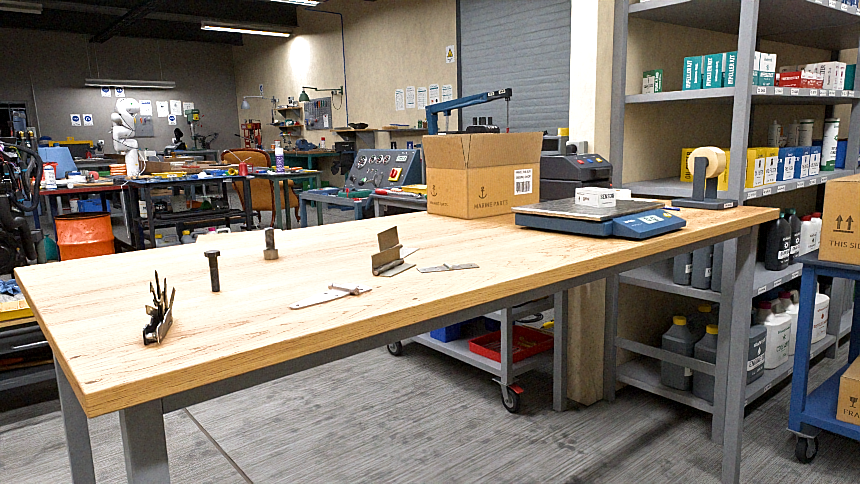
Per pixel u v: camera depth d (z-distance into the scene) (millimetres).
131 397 625
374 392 2611
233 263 1183
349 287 926
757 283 2197
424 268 1083
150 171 5250
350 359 3001
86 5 8310
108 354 701
